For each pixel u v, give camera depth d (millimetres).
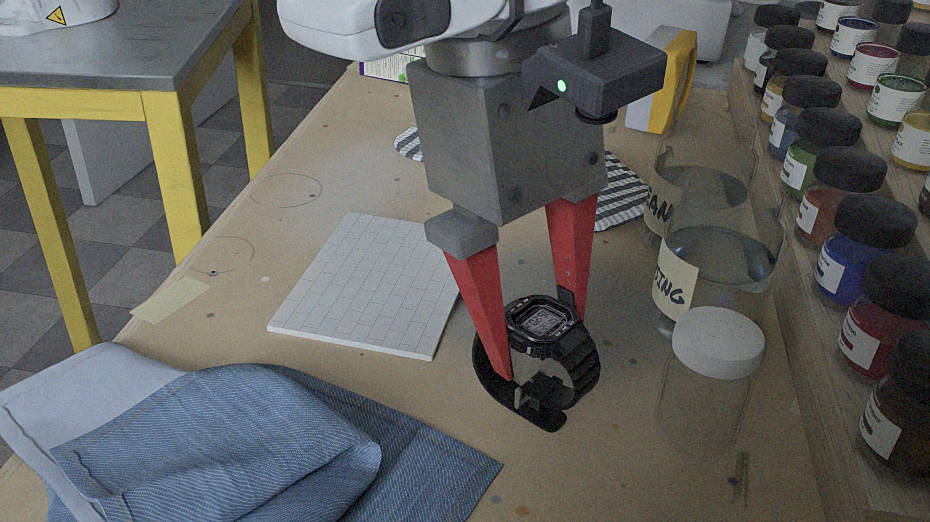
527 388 448
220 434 412
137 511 352
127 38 855
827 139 555
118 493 368
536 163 353
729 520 404
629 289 567
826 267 475
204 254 586
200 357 492
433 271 570
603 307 549
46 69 774
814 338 461
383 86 865
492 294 394
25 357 1785
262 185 674
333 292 545
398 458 428
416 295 545
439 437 442
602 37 293
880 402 366
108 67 785
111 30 874
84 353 473
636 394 478
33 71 769
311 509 375
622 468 430
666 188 570
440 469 423
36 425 435
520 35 322
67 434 428
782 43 718
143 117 796
